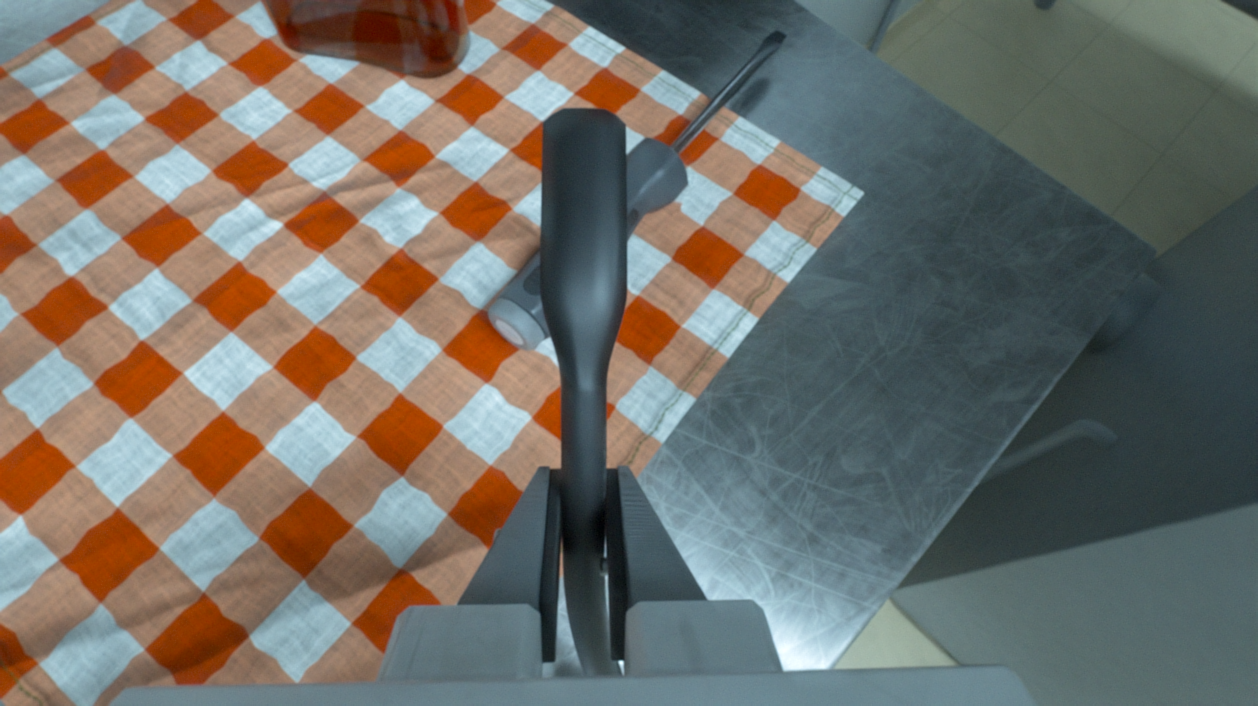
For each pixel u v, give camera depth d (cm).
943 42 165.6
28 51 31.7
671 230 29.3
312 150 30.1
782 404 26.2
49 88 30.8
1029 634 82.8
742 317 27.6
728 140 31.5
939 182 31.3
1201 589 56.7
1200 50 169.6
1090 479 75.1
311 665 21.5
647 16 34.9
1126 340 105.3
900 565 23.9
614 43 33.8
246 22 33.1
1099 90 161.6
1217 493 52.4
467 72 32.4
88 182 28.7
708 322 27.5
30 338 25.6
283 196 28.9
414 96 31.7
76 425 24.3
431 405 25.4
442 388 25.7
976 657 98.3
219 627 21.8
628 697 5.4
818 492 24.9
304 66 32.1
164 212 28.3
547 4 34.7
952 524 106.3
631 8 35.1
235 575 22.5
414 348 26.3
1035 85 161.1
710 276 28.4
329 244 28.1
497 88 32.1
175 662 21.4
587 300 9.9
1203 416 64.3
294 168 29.6
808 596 23.3
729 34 34.6
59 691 20.8
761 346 27.2
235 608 22.1
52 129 29.8
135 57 31.8
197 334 26.0
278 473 24.0
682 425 25.7
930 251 29.6
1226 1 145.0
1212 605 57.0
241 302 26.7
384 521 23.5
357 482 24.0
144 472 23.8
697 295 28.0
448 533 23.5
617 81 32.7
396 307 27.0
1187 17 174.7
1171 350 85.3
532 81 32.4
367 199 29.1
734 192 30.3
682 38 34.3
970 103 157.5
